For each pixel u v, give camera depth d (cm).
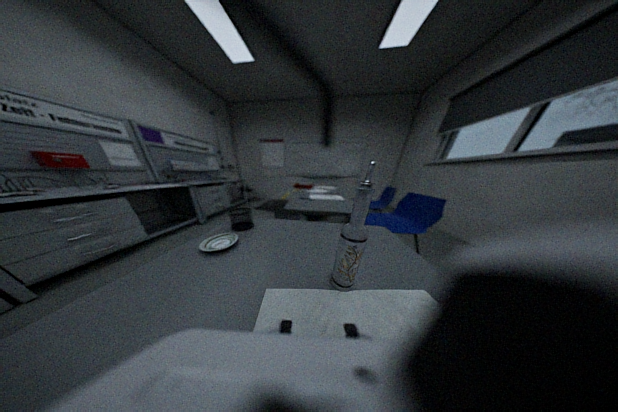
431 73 183.5
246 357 6.2
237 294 22.2
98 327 17.2
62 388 12.4
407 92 227.1
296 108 260.3
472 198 139.1
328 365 5.8
